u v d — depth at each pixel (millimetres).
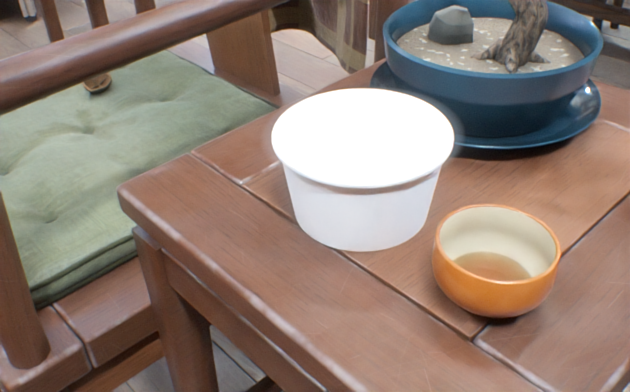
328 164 470
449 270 334
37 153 751
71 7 2438
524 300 326
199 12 514
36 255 603
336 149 467
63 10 2415
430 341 345
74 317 585
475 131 487
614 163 473
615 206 438
